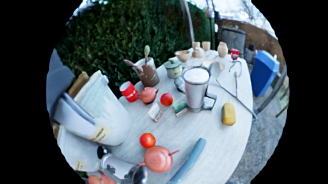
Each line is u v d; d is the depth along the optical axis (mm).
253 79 766
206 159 135
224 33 836
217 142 160
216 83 329
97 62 364
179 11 623
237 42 722
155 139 207
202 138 170
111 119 179
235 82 294
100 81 163
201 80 168
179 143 197
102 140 145
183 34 863
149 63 337
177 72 401
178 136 215
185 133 216
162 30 645
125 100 411
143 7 354
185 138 204
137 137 238
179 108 232
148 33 554
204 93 199
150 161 121
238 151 104
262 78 509
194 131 212
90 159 96
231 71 361
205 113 245
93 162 100
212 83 336
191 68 215
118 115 217
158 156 136
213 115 229
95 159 123
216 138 171
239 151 102
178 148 186
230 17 1091
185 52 532
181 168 120
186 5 427
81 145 97
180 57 479
